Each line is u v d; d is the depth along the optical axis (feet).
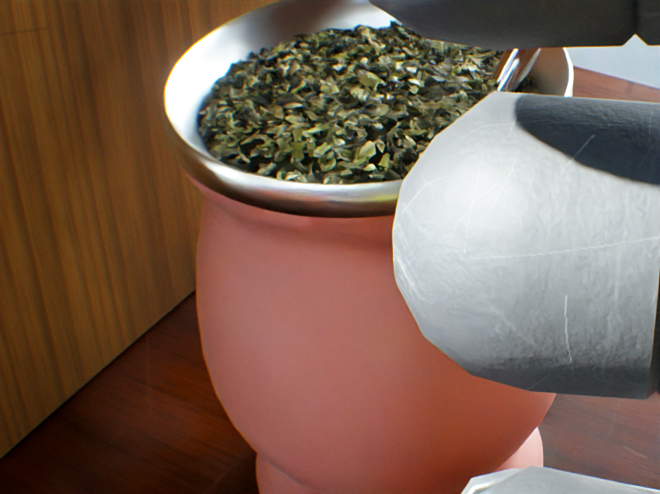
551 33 0.303
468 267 0.339
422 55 0.915
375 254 0.825
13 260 1.051
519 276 0.336
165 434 1.136
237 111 0.882
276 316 0.856
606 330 0.340
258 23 0.948
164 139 1.177
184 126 0.842
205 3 1.169
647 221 0.334
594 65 2.824
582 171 0.337
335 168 0.819
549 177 0.337
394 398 0.872
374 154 0.823
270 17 0.954
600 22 0.299
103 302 1.167
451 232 0.342
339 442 0.893
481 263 0.338
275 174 0.828
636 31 0.311
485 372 0.362
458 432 0.902
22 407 1.109
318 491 0.969
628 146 0.342
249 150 0.843
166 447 1.124
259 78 0.900
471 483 0.403
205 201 0.891
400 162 0.820
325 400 0.873
